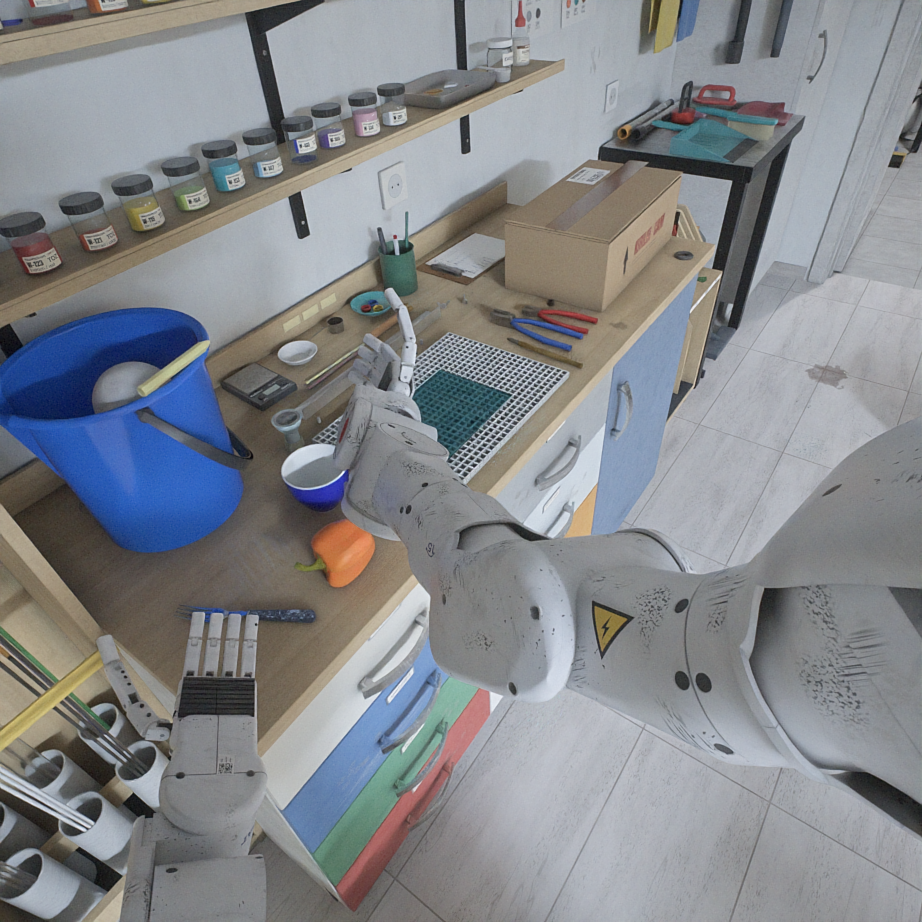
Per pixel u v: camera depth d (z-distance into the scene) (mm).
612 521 1845
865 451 229
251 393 1174
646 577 322
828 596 197
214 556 909
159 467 822
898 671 190
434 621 428
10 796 1183
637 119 2297
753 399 2516
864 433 2328
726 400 2522
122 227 901
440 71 1402
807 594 205
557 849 1396
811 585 200
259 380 1197
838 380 2570
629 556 367
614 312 1340
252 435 1109
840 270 3210
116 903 1076
